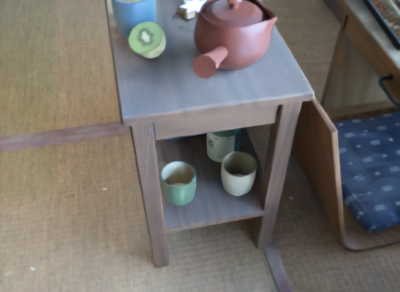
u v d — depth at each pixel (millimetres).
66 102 1306
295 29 1559
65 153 1174
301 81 655
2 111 1280
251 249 985
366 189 1049
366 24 952
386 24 922
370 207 1014
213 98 629
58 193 1087
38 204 1065
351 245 963
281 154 749
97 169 1138
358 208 1017
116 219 1037
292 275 944
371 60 984
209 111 625
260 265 959
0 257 972
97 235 1009
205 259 969
